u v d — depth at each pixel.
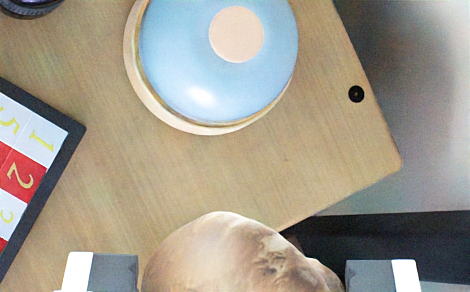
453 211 0.599
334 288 0.292
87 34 0.585
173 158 0.592
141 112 0.589
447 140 0.695
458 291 0.768
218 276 0.266
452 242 0.557
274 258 0.265
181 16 0.554
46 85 0.578
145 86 0.575
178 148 0.593
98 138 0.583
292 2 0.613
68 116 0.580
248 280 0.264
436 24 0.650
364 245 0.658
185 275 0.270
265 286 0.263
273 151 0.605
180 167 0.592
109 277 0.280
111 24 0.588
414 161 0.746
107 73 0.586
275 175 0.604
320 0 0.617
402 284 0.281
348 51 0.619
